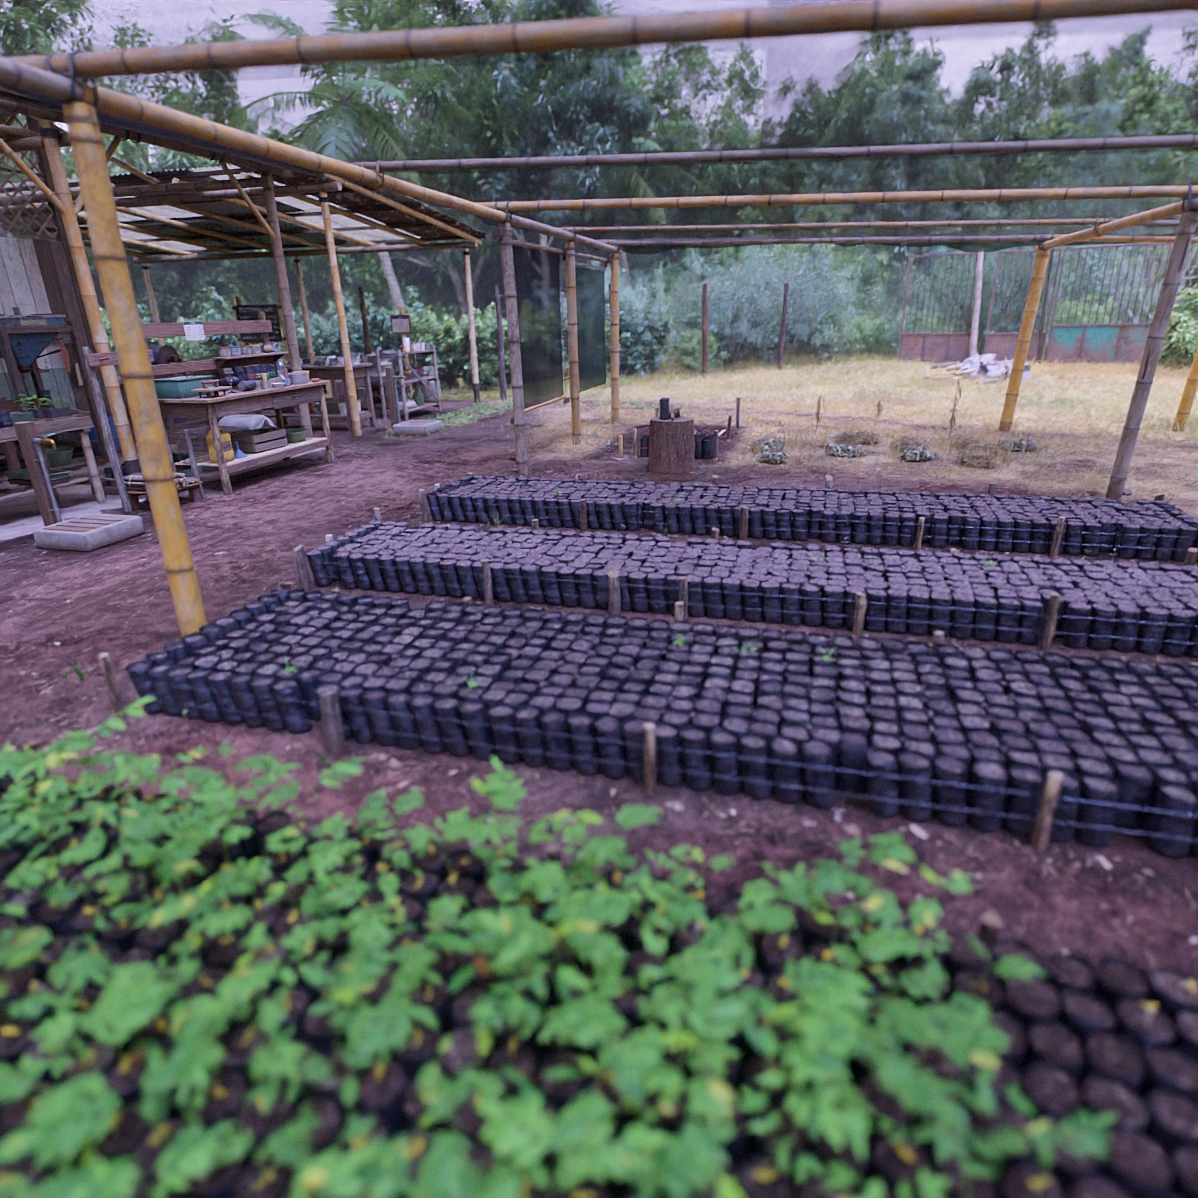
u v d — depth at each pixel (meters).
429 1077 1.144
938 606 3.281
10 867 1.788
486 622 3.140
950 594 3.309
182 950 1.545
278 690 2.618
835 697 2.483
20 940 1.442
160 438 3.011
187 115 3.072
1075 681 2.572
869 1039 1.264
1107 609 3.111
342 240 12.263
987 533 4.425
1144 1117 1.194
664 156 3.923
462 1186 1.045
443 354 13.977
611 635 2.996
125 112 2.805
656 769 2.344
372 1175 1.009
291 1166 1.151
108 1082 1.293
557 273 7.533
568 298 7.764
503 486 5.566
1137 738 2.230
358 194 9.411
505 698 2.533
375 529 4.644
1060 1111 1.206
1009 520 4.388
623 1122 1.226
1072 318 17.210
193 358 15.539
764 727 2.332
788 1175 1.126
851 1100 1.131
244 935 1.584
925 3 2.001
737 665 2.737
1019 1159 1.140
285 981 1.379
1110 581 3.459
